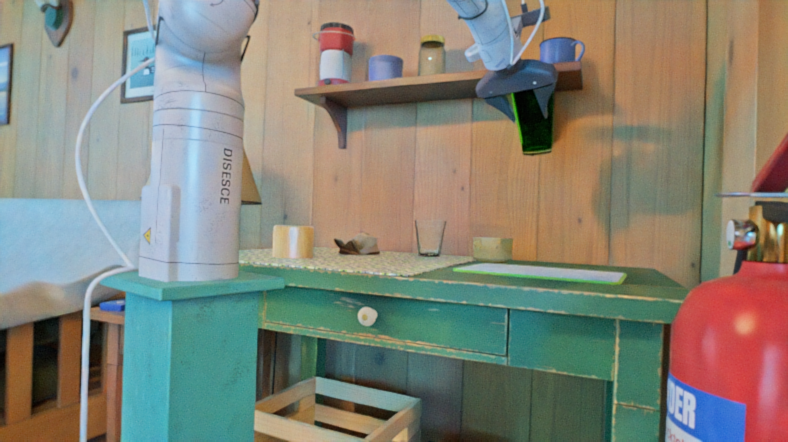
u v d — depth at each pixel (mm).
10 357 1186
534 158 1278
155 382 452
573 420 1225
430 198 1395
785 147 343
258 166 1653
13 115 2262
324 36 1395
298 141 1588
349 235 1502
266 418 1061
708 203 1063
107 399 1295
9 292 1144
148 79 1876
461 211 1357
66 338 1315
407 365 1416
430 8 1407
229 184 489
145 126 1886
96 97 2013
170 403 439
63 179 2097
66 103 2098
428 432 1384
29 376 1228
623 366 666
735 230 395
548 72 858
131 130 1919
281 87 1620
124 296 1426
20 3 2261
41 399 1329
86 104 2039
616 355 671
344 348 1501
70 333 1325
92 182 2012
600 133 1213
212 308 471
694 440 378
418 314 799
